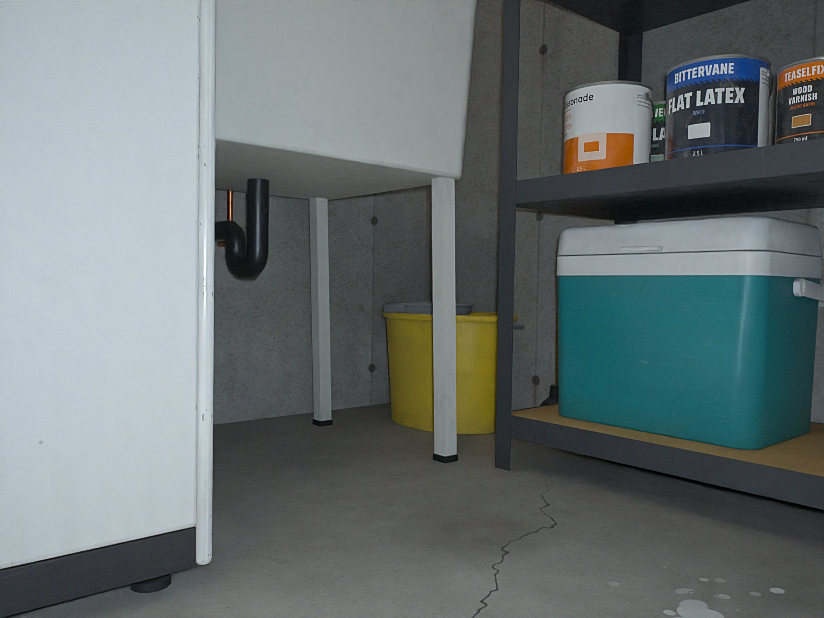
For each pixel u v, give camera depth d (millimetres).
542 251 1697
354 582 764
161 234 693
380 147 1140
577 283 1205
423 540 895
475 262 1869
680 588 763
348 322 1854
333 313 1821
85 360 651
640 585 769
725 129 1014
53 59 624
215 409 1614
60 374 637
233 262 1377
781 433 1050
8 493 613
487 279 1836
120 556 684
